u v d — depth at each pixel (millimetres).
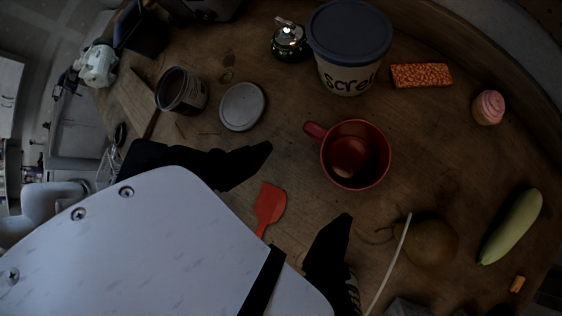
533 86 113
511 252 165
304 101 313
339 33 185
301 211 301
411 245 204
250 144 336
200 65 392
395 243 252
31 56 691
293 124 316
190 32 421
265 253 63
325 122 300
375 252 260
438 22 189
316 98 307
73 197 293
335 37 186
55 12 691
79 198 313
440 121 242
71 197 288
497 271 172
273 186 315
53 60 985
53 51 929
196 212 59
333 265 83
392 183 263
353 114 288
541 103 112
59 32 876
